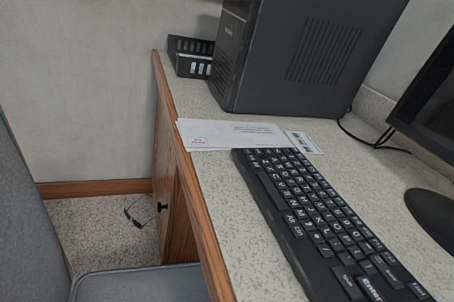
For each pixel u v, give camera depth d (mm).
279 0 474
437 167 591
